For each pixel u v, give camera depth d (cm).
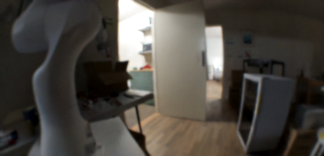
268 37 224.7
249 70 267.5
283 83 81.0
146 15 290.3
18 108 36.8
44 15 11.5
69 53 17.8
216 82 572.3
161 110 226.7
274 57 226.8
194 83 189.4
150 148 130.2
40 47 14.3
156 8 197.7
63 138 15.1
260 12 218.6
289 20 178.7
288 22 182.1
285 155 70.1
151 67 299.2
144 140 92.8
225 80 303.3
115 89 100.7
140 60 324.3
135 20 310.2
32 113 30.5
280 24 197.4
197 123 188.6
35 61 51.5
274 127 89.6
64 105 17.8
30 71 48.0
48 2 12.3
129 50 338.2
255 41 245.3
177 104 209.4
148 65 303.1
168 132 166.2
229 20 266.1
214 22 286.4
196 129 170.3
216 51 652.1
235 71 283.4
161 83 215.9
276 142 90.5
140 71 274.1
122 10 258.7
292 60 199.3
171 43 193.9
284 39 201.3
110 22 117.9
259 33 235.0
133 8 257.8
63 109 17.5
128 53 342.0
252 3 196.2
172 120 204.3
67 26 15.2
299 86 196.4
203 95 186.3
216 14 278.4
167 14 186.6
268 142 93.5
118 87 103.9
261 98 90.1
